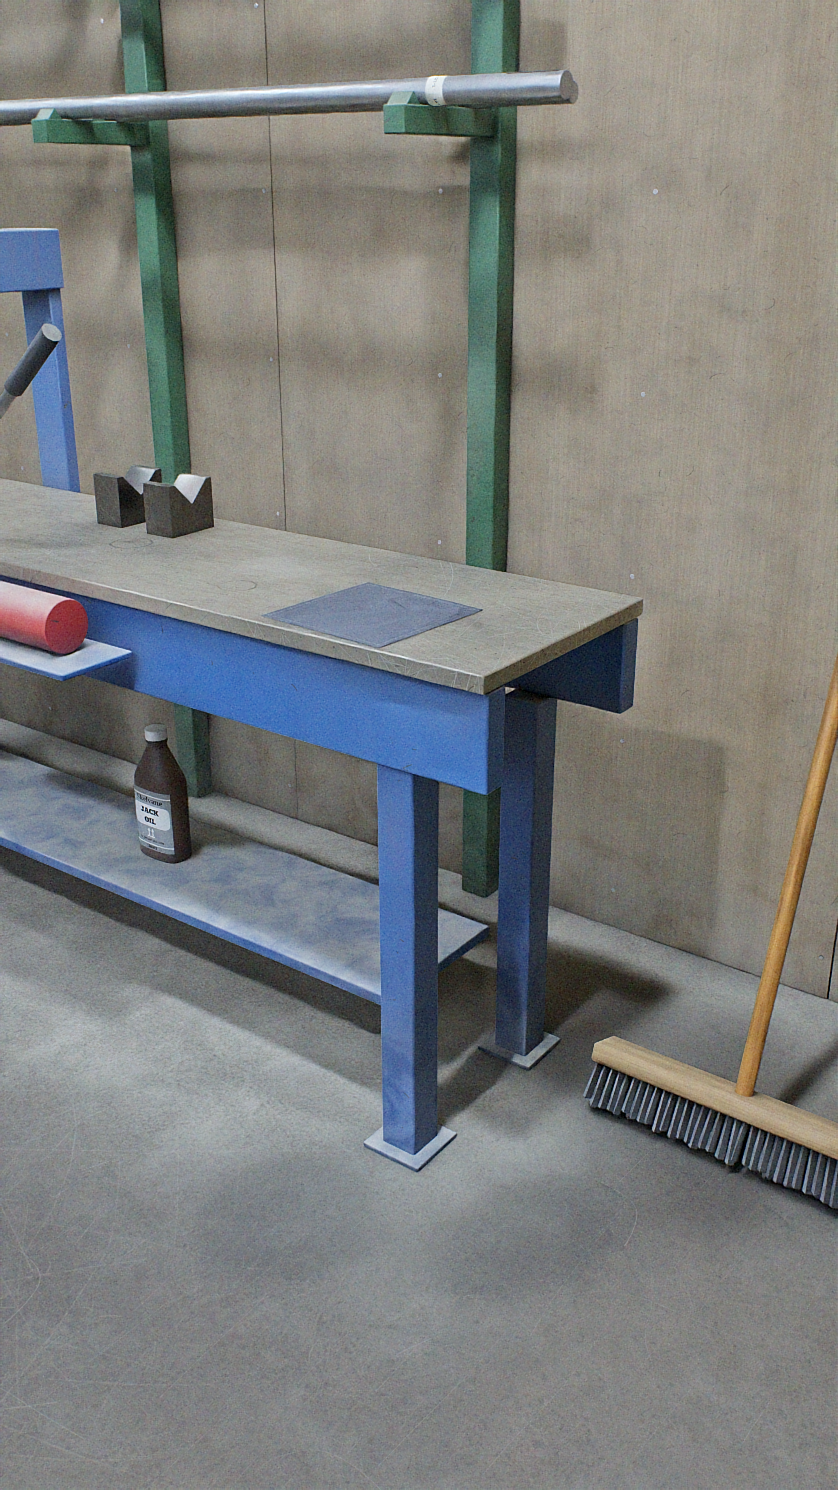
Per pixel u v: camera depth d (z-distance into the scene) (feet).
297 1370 5.325
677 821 7.941
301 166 8.073
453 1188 6.285
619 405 7.322
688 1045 7.319
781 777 7.444
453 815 8.983
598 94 6.848
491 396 7.587
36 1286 5.734
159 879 7.559
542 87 6.186
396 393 8.180
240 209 8.450
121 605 6.418
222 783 10.293
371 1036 7.404
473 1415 5.129
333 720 5.814
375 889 7.445
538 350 7.511
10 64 9.244
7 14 9.114
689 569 7.380
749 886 7.787
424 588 6.328
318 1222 6.082
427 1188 6.285
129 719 10.726
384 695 5.592
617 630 6.127
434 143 7.492
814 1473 4.895
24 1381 5.280
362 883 7.509
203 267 8.782
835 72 6.155
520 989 7.049
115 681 6.625
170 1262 5.859
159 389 9.131
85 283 9.478
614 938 8.354
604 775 8.150
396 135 7.620
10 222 9.739
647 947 8.255
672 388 7.109
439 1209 6.157
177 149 8.601
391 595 6.207
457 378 7.886
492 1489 4.839
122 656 6.376
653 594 7.562
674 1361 5.361
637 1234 6.008
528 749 6.521
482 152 7.147
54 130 7.954
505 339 7.524
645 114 6.737
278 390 8.730
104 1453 4.980
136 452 9.709
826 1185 6.077
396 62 7.475
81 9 8.711
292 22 7.795
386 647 5.529
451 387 7.931
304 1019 7.556
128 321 9.343
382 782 5.802
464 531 8.201
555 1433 5.054
